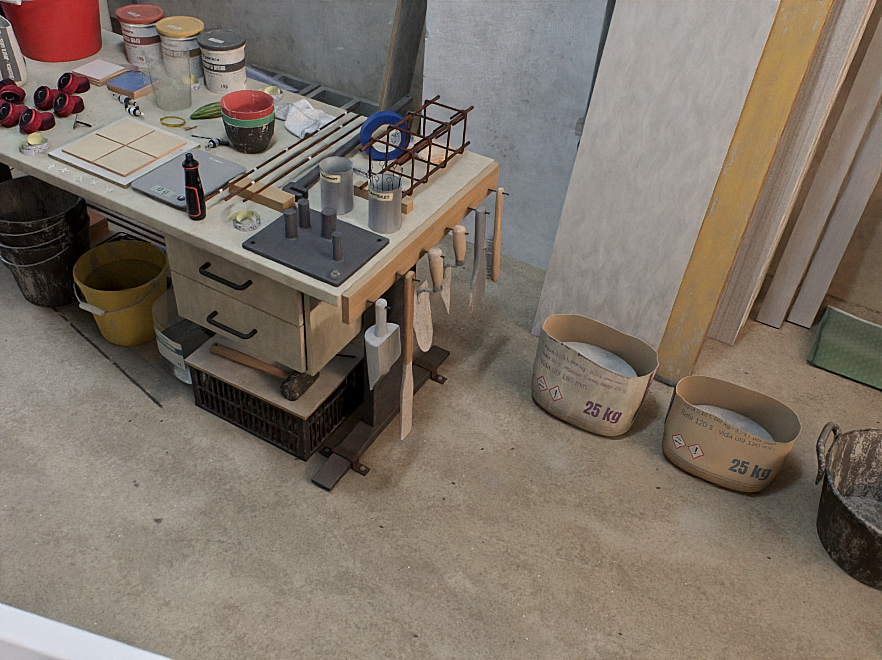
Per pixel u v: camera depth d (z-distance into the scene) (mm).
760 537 2132
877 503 2240
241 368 2216
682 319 2443
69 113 2136
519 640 1865
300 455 2211
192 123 2165
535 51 2533
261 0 3534
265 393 2150
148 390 2380
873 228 2774
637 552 2069
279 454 2231
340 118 2247
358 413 2368
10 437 2213
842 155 2478
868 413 2516
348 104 3464
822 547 2122
